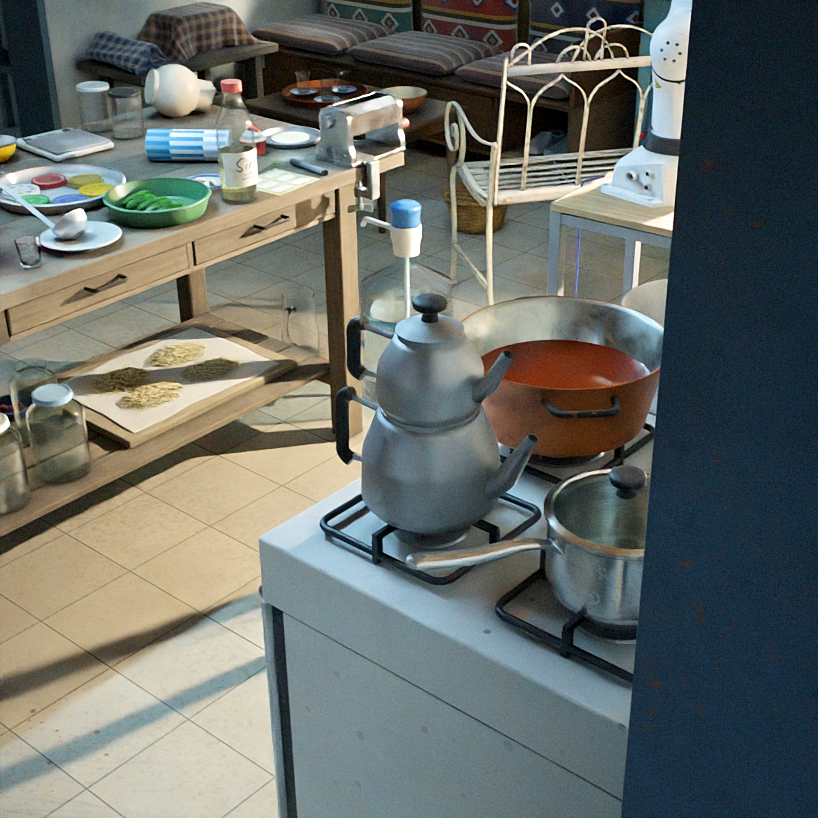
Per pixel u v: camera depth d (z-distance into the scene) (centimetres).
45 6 567.2
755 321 89.2
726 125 85.2
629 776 114.4
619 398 167.6
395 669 155.4
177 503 332.9
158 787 244.4
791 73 81.0
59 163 324.1
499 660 142.6
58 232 270.6
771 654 98.9
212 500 334.0
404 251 361.0
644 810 114.7
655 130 271.2
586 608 141.2
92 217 288.5
